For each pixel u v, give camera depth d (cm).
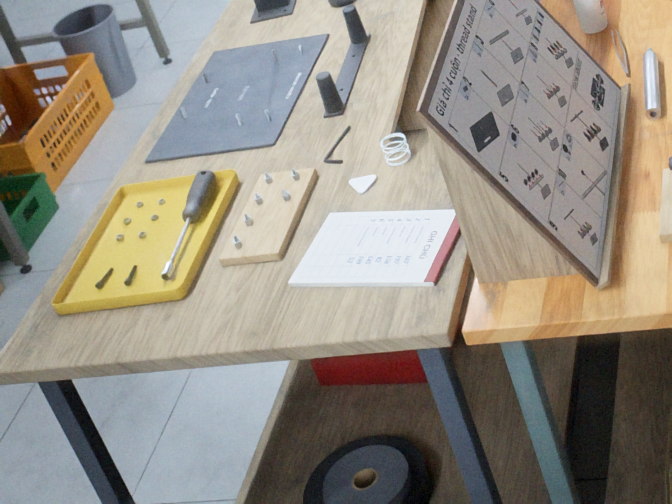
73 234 363.1
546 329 159.1
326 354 167.2
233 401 285.2
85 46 420.2
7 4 531.7
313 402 245.7
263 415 278.8
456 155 159.5
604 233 168.8
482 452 178.0
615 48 209.7
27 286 346.3
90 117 410.6
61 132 394.5
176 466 272.2
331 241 184.0
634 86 199.9
